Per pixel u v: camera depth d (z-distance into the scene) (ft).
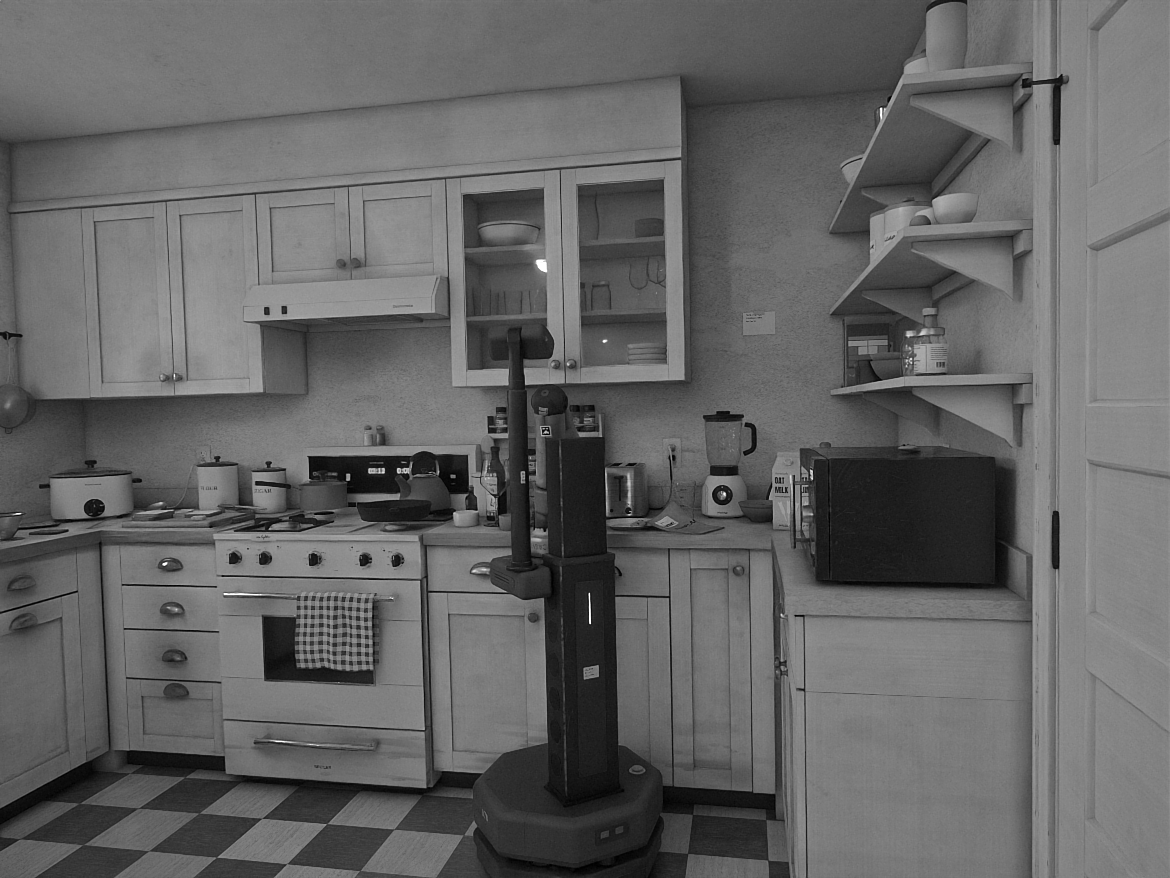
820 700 5.535
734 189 10.041
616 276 10.306
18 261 10.807
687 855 7.709
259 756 9.224
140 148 10.430
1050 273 4.795
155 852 7.978
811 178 9.861
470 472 10.596
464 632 8.855
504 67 8.780
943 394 5.480
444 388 10.886
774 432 10.086
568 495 7.029
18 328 10.856
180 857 7.877
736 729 8.310
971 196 5.303
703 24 7.896
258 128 10.101
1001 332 5.827
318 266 10.008
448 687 8.893
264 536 9.050
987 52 6.061
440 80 9.086
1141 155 3.811
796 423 10.030
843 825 5.545
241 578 9.154
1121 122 4.052
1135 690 3.904
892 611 5.386
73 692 9.239
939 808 5.419
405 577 8.786
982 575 5.545
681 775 8.442
